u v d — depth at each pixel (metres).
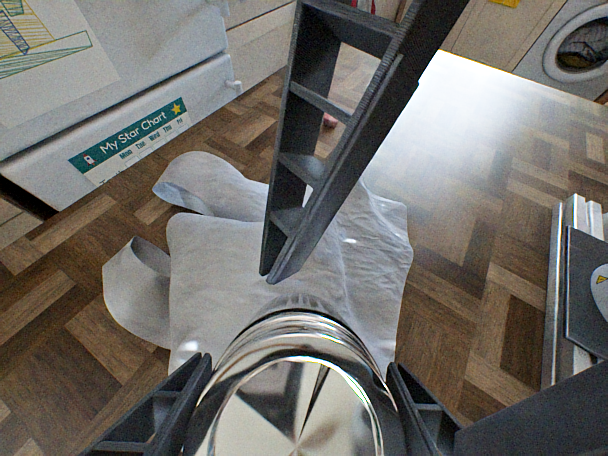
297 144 0.057
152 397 0.068
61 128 0.452
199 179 0.322
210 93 0.697
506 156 0.489
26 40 0.364
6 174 0.422
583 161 0.498
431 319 0.305
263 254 0.062
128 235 0.336
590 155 0.511
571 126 0.565
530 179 0.457
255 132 0.472
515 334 0.303
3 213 0.505
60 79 0.417
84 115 0.471
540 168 0.476
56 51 0.396
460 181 0.441
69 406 0.236
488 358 0.286
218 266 0.203
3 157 0.407
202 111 0.705
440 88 0.614
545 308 0.324
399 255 0.321
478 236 0.379
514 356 0.289
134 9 0.455
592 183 0.464
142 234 0.339
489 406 0.261
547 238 0.386
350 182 0.054
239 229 0.221
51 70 0.402
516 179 0.455
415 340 0.291
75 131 0.478
